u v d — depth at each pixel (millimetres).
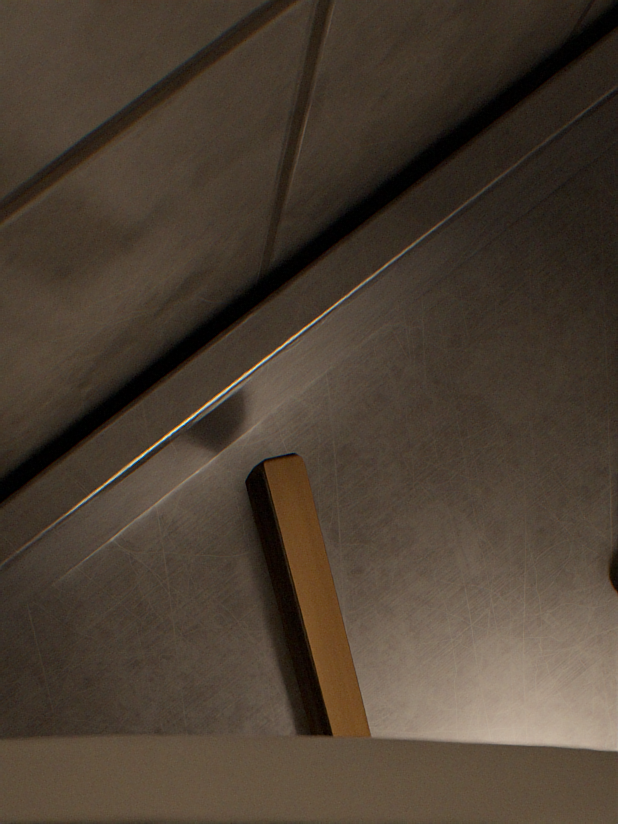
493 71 260
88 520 283
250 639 362
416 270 299
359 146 238
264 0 150
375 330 344
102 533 318
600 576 395
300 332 269
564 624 395
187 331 273
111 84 141
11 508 259
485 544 378
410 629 378
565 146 292
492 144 270
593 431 379
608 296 368
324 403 349
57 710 350
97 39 130
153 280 221
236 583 356
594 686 406
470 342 358
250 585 358
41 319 196
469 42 228
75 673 348
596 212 359
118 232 186
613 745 415
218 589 355
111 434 261
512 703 398
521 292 359
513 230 353
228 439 329
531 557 385
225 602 357
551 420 374
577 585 393
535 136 273
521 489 377
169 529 345
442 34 213
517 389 367
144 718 359
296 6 159
